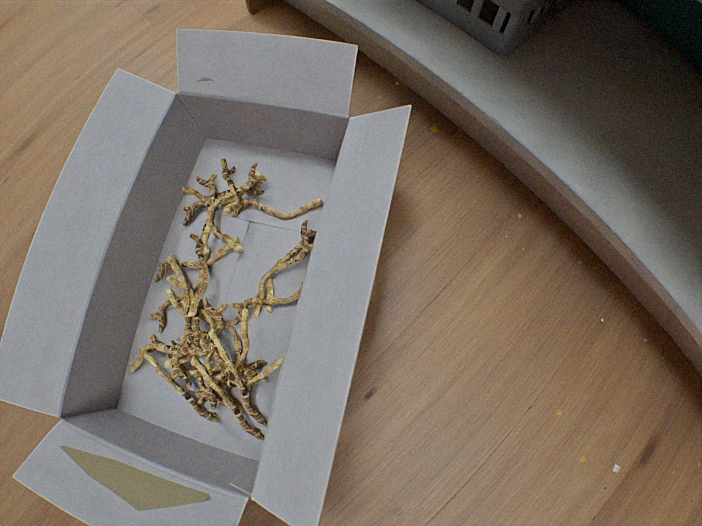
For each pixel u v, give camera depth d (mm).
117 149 351
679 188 364
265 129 443
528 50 409
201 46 356
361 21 412
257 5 555
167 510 253
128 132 359
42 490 225
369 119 365
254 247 453
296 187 474
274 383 409
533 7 337
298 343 314
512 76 395
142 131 368
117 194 349
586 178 361
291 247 454
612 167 366
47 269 302
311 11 548
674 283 332
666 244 344
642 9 435
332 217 344
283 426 292
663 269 336
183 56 365
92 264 329
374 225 312
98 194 337
